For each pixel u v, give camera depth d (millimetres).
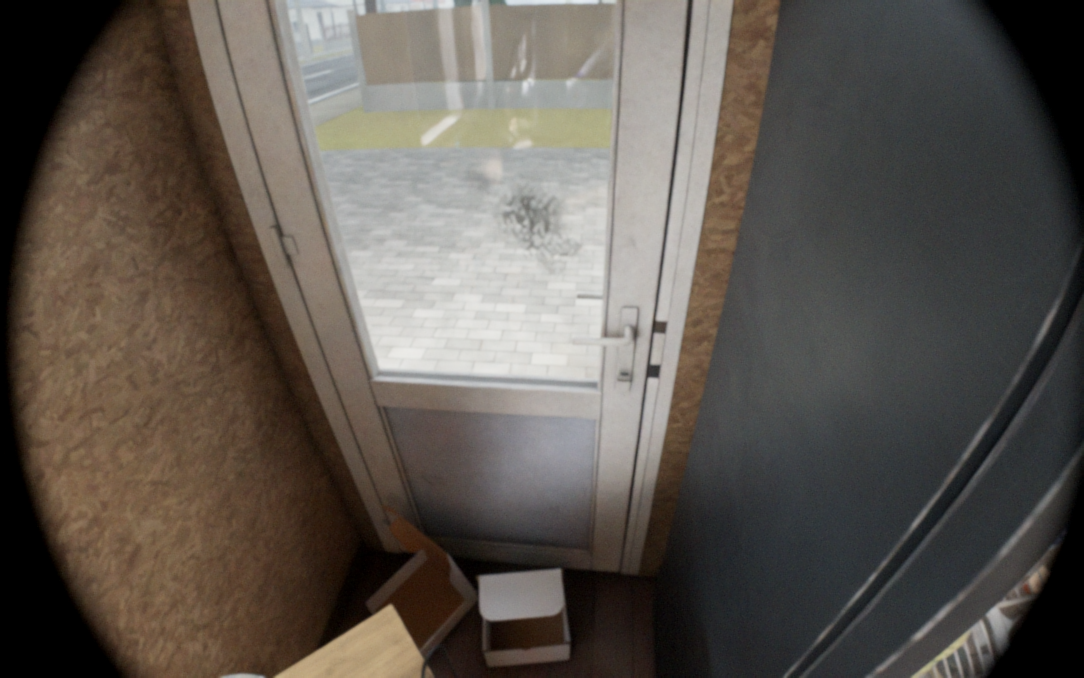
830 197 436
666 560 1250
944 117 270
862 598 350
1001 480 221
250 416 1052
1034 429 202
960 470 256
